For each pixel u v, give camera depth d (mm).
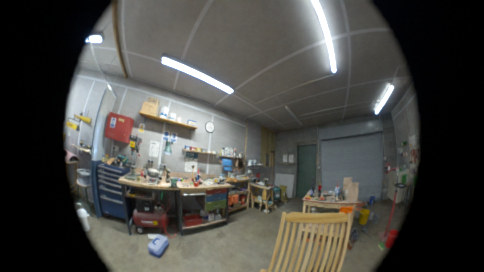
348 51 643
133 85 1268
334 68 966
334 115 2427
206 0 492
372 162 1468
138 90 1372
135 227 764
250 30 871
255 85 1886
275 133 4859
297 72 1390
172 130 1951
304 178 3573
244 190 2758
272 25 770
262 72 1539
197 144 2348
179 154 2018
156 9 368
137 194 931
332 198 1143
